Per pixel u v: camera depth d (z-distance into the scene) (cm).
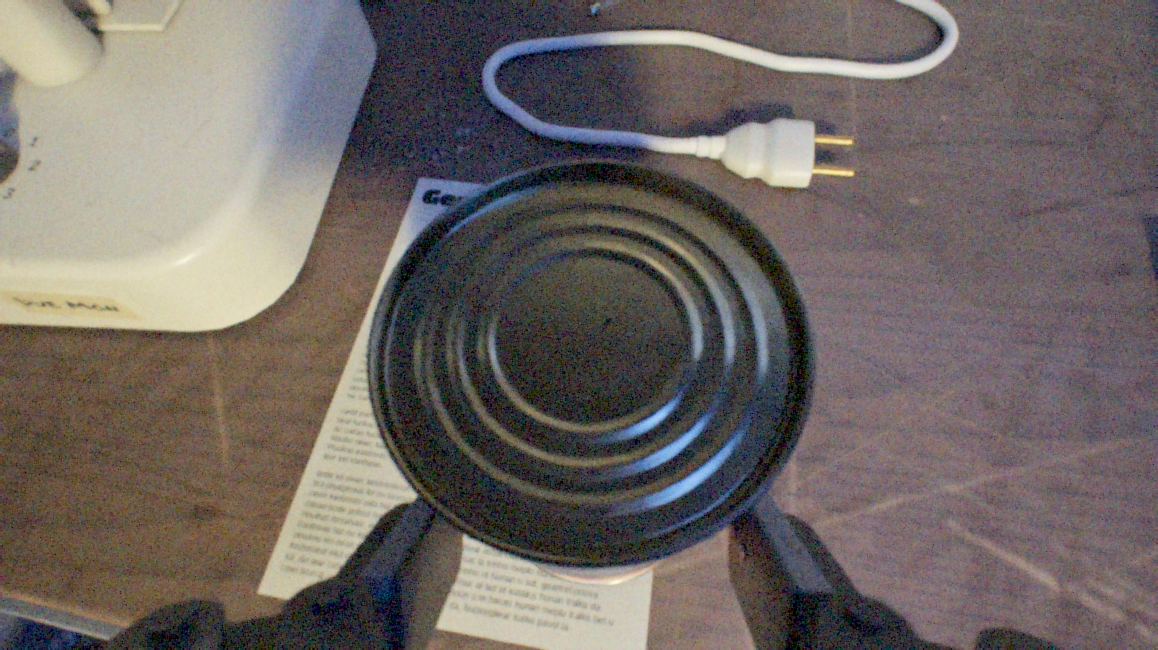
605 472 8.2
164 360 21.5
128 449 19.9
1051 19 29.2
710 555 17.6
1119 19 29.0
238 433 20.0
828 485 18.5
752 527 10.3
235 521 18.6
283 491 19.0
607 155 25.7
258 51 22.6
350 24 25.8
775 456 8.3
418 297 9.8
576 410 8.7
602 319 9.5
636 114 26.9
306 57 22.6
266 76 21.8
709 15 30.3
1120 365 20.1
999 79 27.2
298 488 18.9
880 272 22.3
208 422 20.2
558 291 9.8
